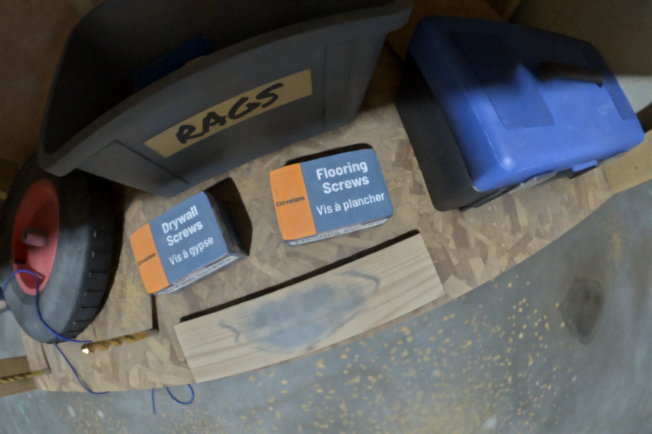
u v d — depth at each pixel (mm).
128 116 164
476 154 223
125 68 332
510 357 504
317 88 270
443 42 220
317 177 292
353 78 275
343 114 348
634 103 265
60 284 247
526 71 213
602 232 565
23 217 300
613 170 353
